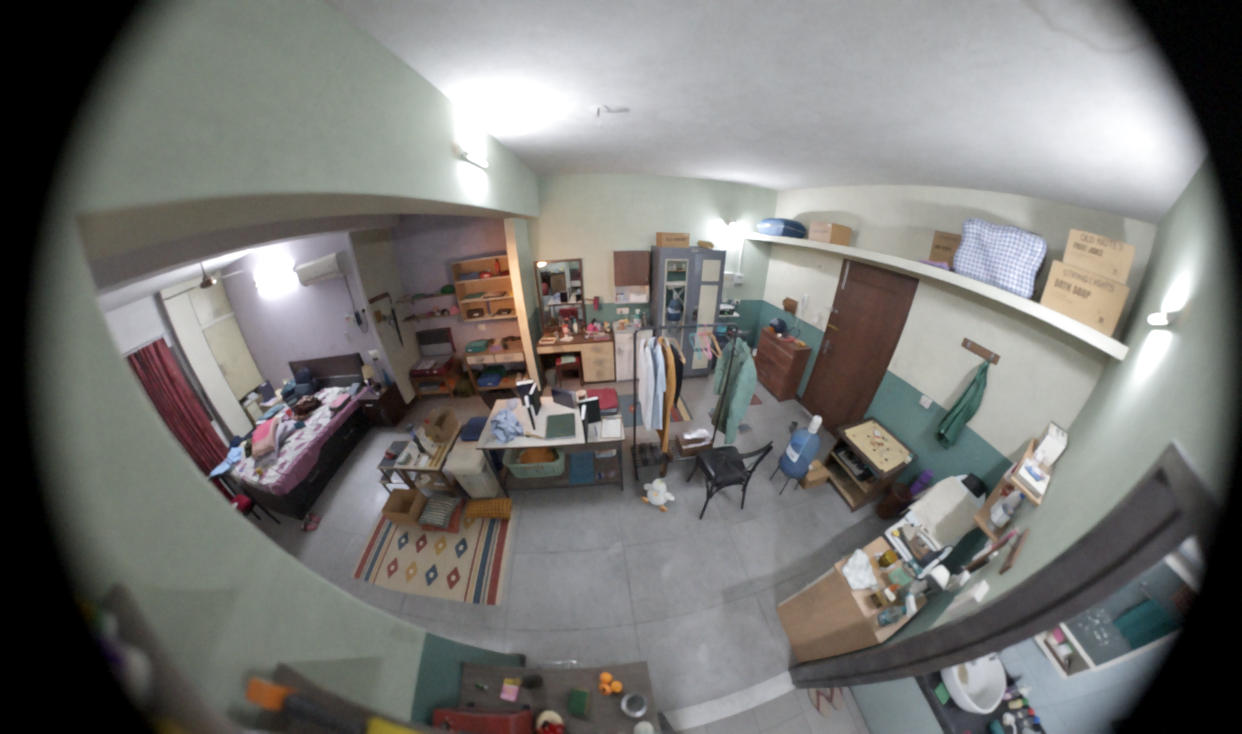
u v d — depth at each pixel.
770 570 1.520
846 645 0.641
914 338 1.674
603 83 0.881
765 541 1.743
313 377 2.480
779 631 1.108
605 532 1.897
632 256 3.303
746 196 3.274
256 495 1.061
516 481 2.133
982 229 0.741
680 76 0.810
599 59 0.689
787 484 2.225
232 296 1.536
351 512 1.599
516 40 0.505
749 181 2.912
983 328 1.027
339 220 1.623
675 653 1.080
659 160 2.305
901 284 1.745
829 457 2.214
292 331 2.186
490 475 2.288
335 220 1.570
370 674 0.210
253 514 0.952
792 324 3.453
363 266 2.252
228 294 1.485
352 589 1.013
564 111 1.152
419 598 1.171
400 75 0.433
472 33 0.413
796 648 0.950
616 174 2.942
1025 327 0.695
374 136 0.439
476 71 0.625
